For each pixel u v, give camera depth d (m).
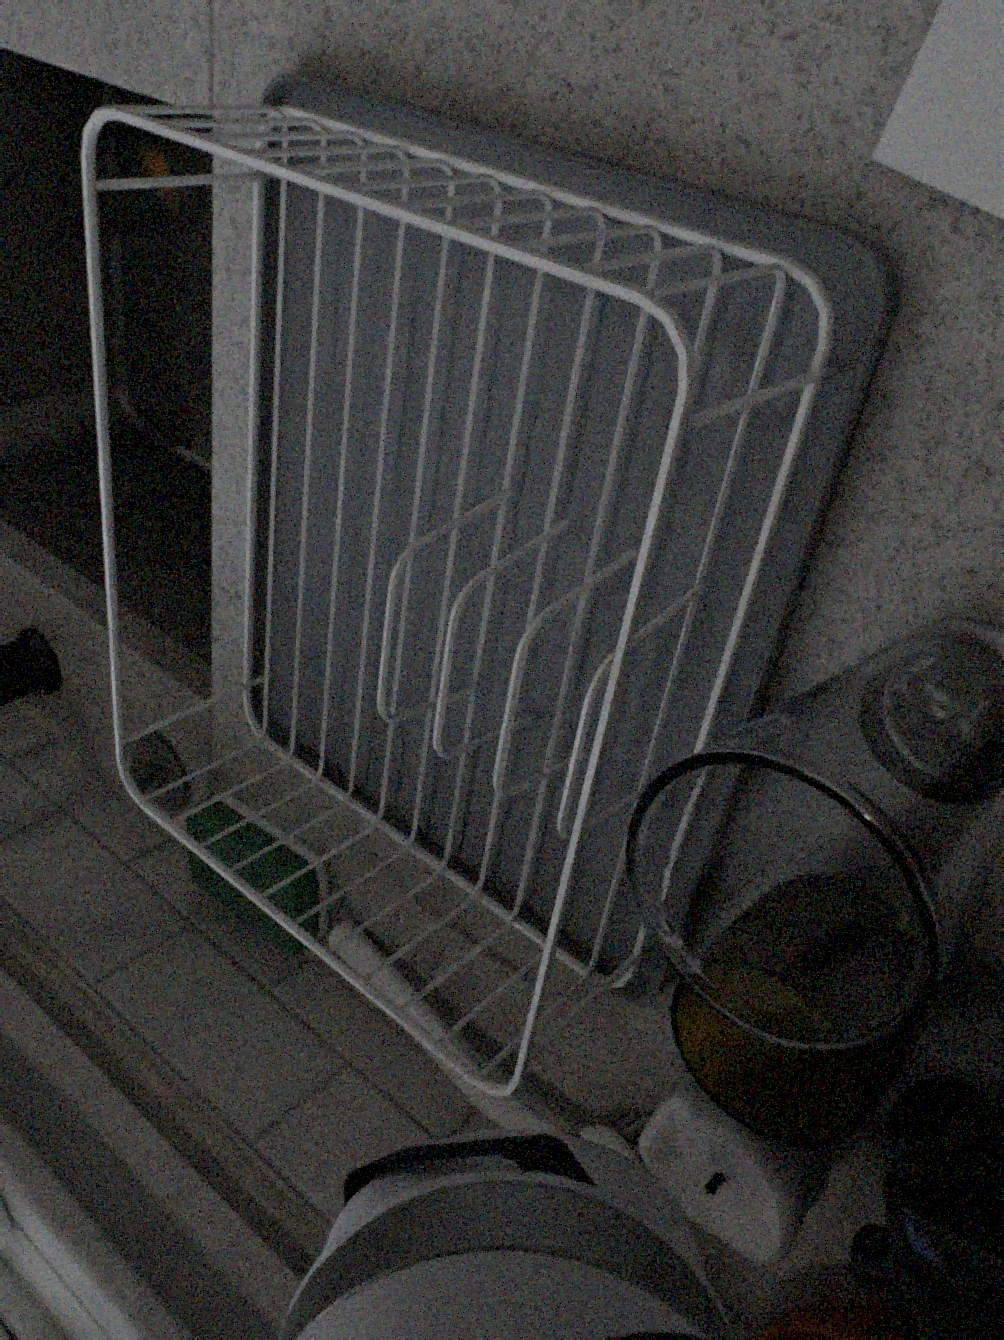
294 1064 0.689
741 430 0.388
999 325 0.345
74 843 0.817
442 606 0.517
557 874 0.564
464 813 0.594
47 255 0.932
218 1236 0.594
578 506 0.473
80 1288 0.557
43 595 0.825
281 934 0.714
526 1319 0.142
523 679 0.530
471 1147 0.202
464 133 0.443
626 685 0.490
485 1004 0.519
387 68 0.459
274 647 0.654
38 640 0.845
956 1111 0.398
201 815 0.731
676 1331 0.152
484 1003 0.519
